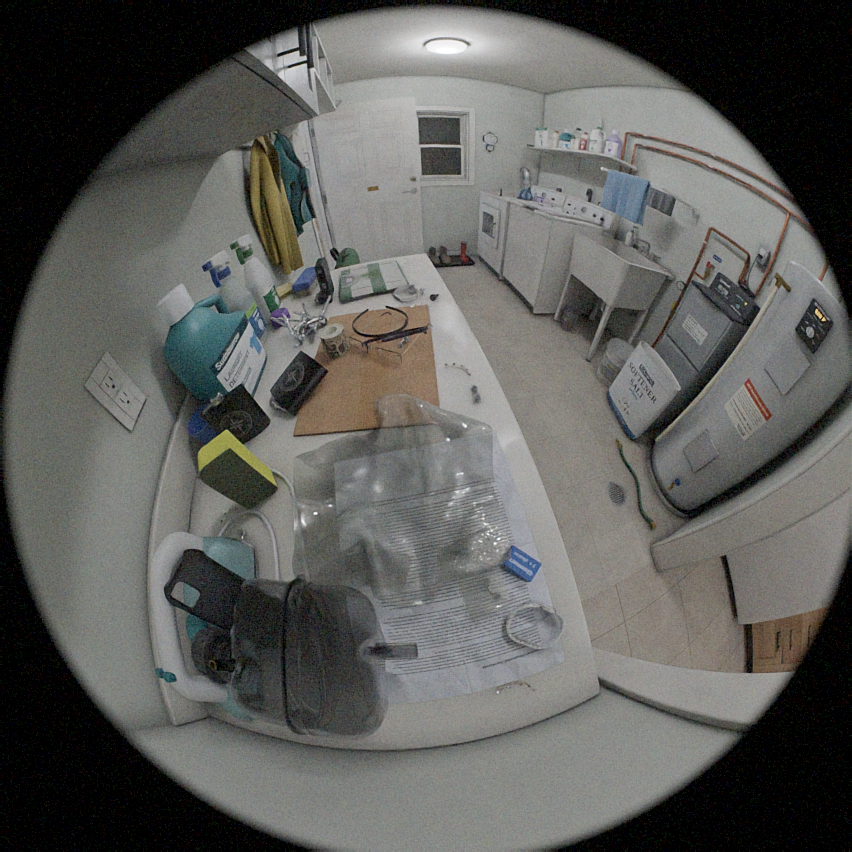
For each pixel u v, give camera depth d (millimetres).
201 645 127
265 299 528
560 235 1389
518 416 1486
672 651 655
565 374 1666
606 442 1372
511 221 1758
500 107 1093
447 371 449
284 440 386
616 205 931
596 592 945
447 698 196
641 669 165
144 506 219
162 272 243
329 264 2359
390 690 202
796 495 216
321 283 571
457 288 2313
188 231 279
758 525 375
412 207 1953
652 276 1073
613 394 1454
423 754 143
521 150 1584
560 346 1828
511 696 191
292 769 82
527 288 1952
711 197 418
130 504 191
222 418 323
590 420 1459
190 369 294
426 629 246
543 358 1750
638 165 757
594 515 1152
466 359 465
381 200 1830
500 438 376
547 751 105
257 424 381
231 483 269
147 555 196
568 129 940
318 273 521
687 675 96
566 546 1086
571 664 204
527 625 241
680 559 782
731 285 567
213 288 429
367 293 595
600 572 995
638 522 1100
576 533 1114
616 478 1248
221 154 245
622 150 751
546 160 1530
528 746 124
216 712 133
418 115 1215
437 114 1219
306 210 829
